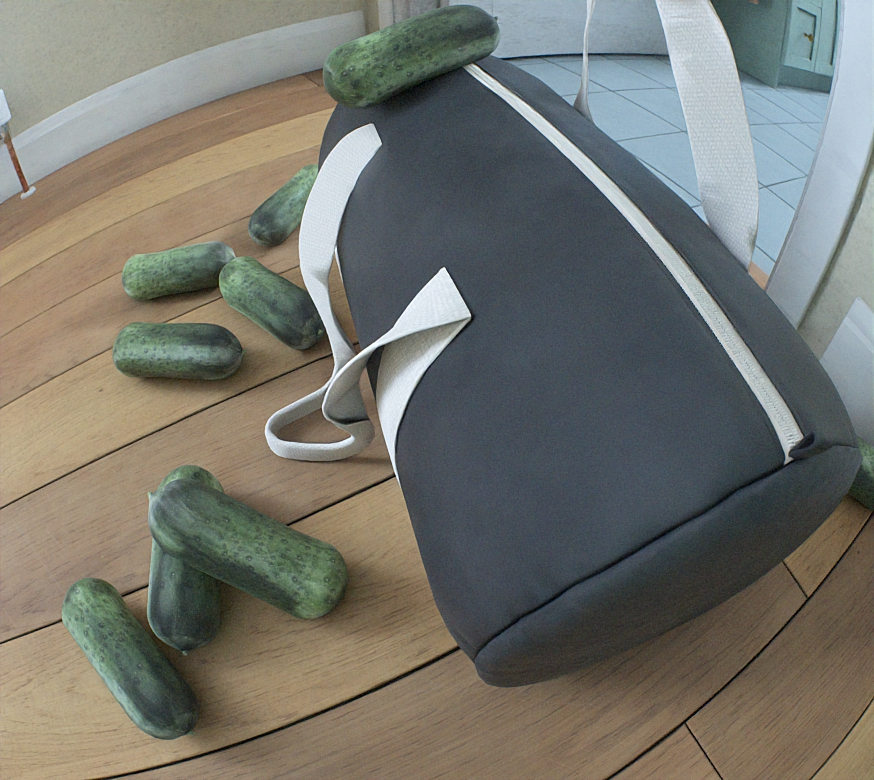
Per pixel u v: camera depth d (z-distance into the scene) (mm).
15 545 391
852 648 300
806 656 308
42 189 839
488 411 219
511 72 368
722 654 325
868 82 236
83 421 477
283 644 352
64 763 271
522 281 229
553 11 981
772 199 702
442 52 333
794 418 165
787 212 681
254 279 504
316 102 913
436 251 270
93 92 825
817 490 163
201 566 319
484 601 206
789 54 1040
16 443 462
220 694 326
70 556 388
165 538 309
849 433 177
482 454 217
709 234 250
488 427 217
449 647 349
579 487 182
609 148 286
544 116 297
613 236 218
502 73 360
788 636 322
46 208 779
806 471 156
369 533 404
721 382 168
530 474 197
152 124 950
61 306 592
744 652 322
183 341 464
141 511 417
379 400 306
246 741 307
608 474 177
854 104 267
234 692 328
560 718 312
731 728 286
